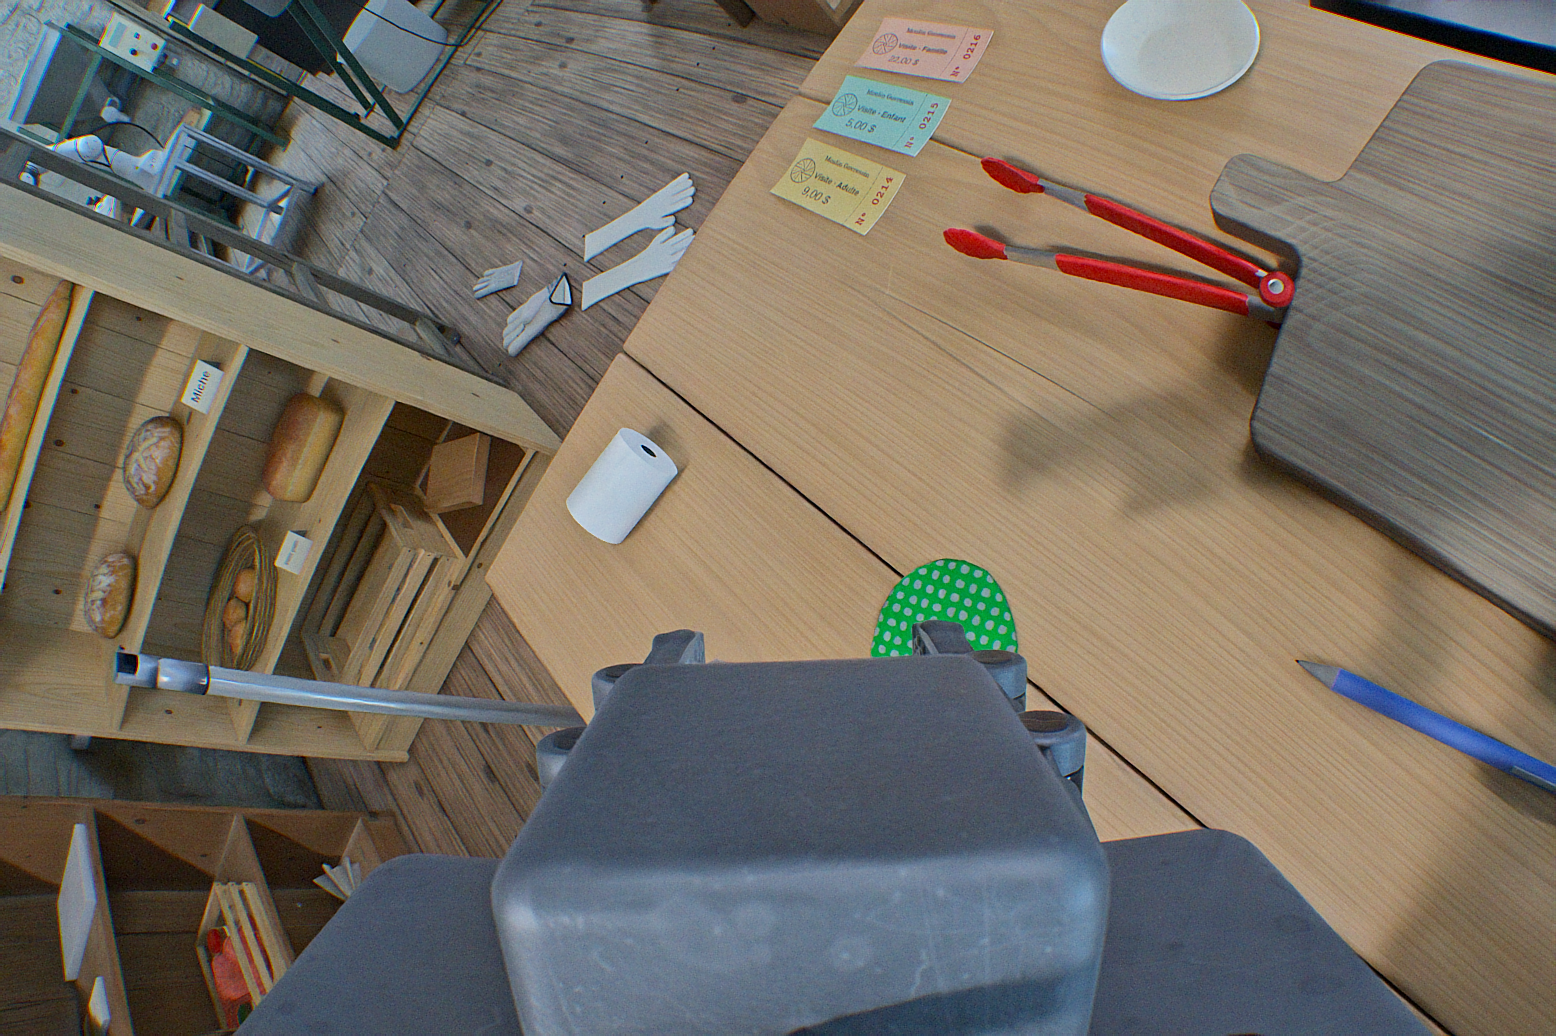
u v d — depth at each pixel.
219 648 1.792
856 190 0.493
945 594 0.408
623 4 2.401
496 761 1.937
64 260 1.000
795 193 0.519
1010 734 0.052
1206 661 0.335
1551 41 0.456
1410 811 0.271
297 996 0.052
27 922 1.352
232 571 1.843
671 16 2.225
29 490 1.361
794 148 0.532
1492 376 0.266
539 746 0.147
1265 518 0.333
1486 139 0.277
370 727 2.040
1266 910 0.059
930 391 0.439
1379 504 0.288
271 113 4.593
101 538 1.537
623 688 0.064
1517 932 0.237
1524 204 0.265
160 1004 1.417
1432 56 0.311
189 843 1.668
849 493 0.453
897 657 0.069
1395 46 0.322
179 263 1.341
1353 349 0.303
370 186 3.197
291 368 1.694
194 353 1.497
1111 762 0.349
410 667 1.983
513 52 2.748
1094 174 0.409
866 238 0.483
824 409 0.474
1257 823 0.307
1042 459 0.397
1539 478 0.250
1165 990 0.052
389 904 0.067
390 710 0.725
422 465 2.086
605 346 2.014
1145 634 0.353
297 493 1.635
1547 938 0.231
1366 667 0.295
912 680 0.063
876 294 0.471
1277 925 0.057
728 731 0.055
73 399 1.349
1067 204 0.415
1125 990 0.053
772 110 1.883
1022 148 0.436
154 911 1.602
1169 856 0.070
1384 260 0.299
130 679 0.516
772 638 0.461
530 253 2.304
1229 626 0.333
